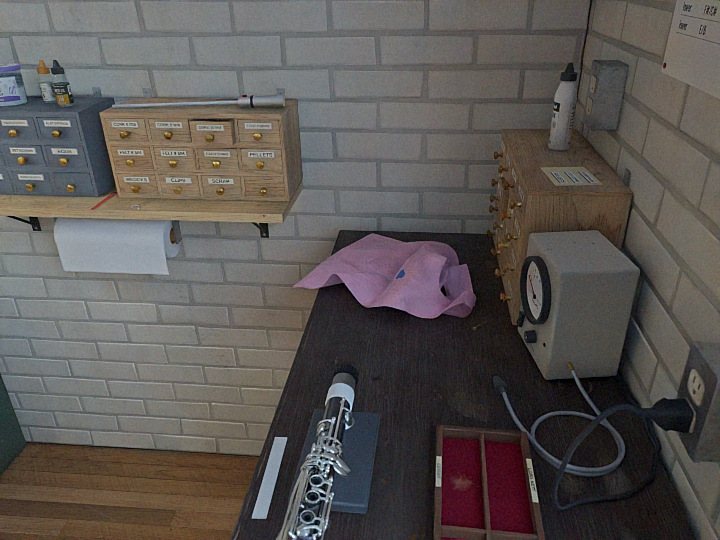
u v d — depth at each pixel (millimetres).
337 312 1158
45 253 1717
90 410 1990
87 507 1835
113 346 1850
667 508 733
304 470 668
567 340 910
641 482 761
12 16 1414
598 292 873
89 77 1461
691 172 764
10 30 1429
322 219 1573
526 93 1368
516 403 909
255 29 1367
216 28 1376
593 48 1241
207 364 1848
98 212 1353
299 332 1752
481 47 1335
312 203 1553
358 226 1572
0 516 1814
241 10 1351
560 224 1003
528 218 1004
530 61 1337
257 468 801
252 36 1377
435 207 1523
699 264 734
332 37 1359
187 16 1370
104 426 2018
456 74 1366
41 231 1686
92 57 1438
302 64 1393
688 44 781
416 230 1559
